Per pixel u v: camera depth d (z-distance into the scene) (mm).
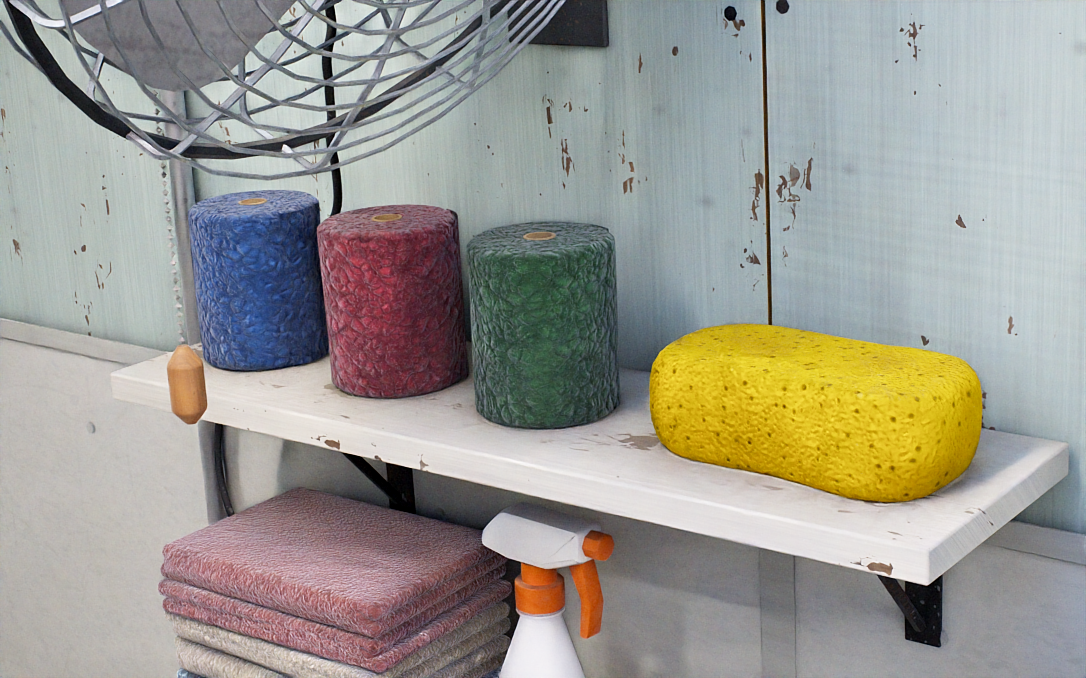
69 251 1557
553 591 1163
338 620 1195
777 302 1127
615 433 1078
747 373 984
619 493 1000
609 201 1187
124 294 1525
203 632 1284
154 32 781
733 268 1141
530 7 1180
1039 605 1060
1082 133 978
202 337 1254
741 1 1088
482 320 1088
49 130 1532
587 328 1078
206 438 1466
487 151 1241
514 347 1076
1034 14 978
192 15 871
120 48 777
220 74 891
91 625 1670
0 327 1633
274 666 1244
